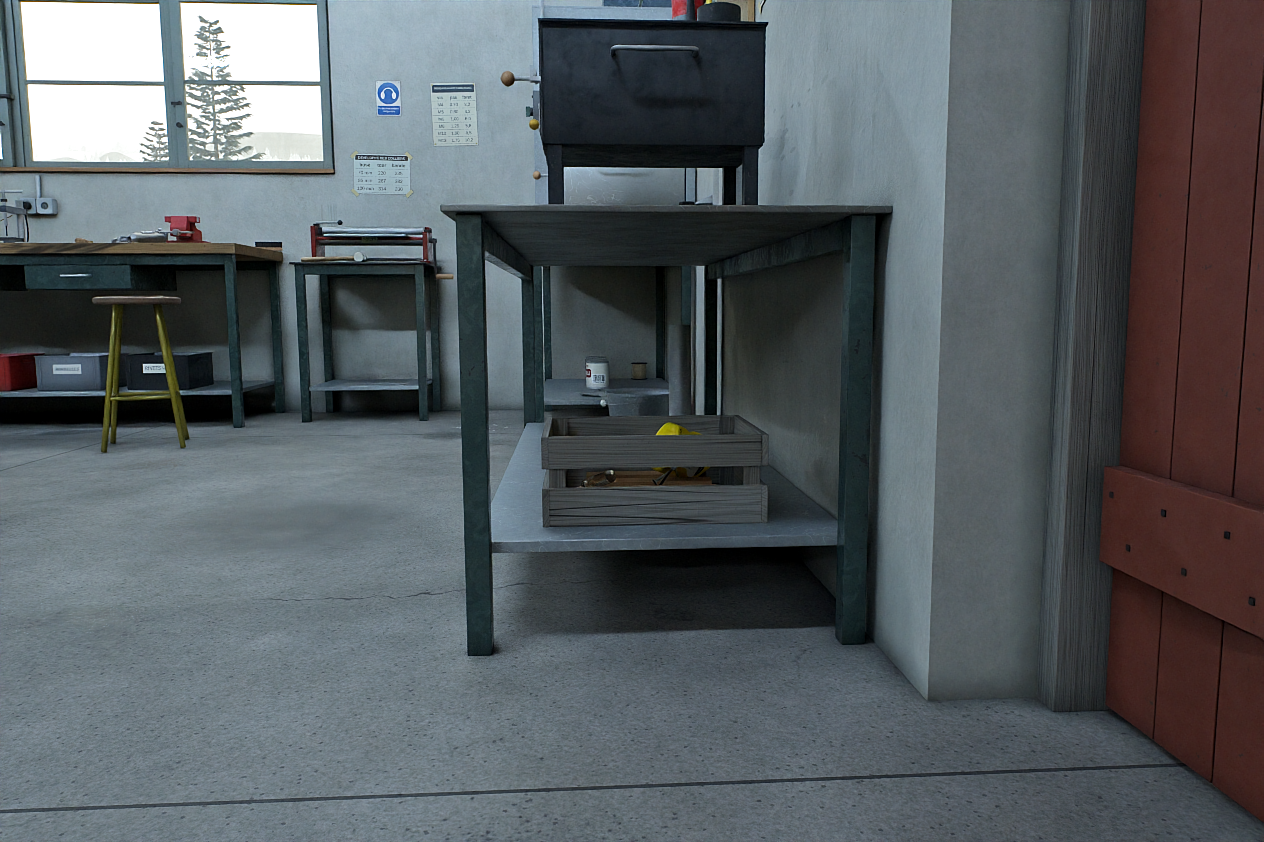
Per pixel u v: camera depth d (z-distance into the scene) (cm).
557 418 184.5
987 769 109.6
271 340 496.2
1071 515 121.7
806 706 127.2
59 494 277.2
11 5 479.8
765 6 231.8
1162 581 107.9
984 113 119.6
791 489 190.0
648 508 158.5
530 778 107.9
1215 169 101.8
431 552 208.9
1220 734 102.1
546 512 157.4
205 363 457.5
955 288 122.1
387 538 221.9
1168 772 108.7
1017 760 111.7
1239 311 98.4
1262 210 94.9
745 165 155.5
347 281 495.3
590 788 105.6
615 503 158.0
